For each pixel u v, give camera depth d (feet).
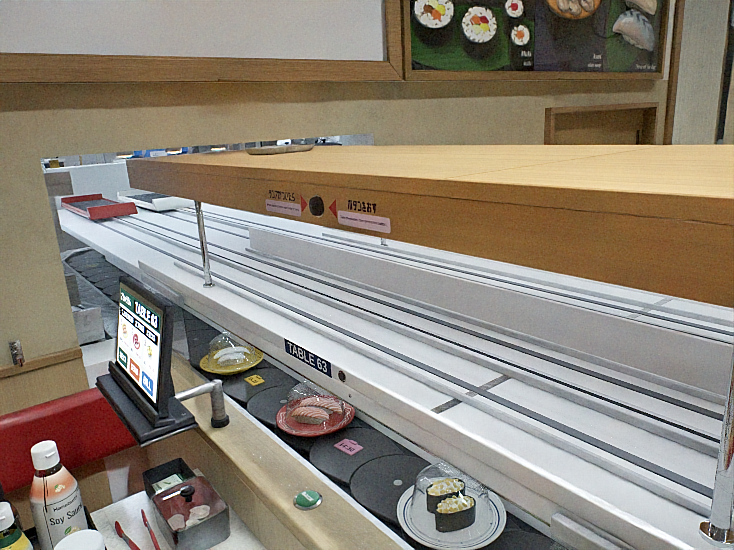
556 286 3.400
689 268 1.284
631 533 1.365
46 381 4.209
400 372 2.394
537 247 1.605
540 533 2.510
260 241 4.843
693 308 2.941
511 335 2.696
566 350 2.462
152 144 4.415
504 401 2.091
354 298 3.432
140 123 4.332
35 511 2.650
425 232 1.967
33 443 4.073
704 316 2.752
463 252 1.841
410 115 5.970
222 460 3.197
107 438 4.397
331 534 2.457
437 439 1.895
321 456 3.123
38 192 4.000
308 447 3.217
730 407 1.284
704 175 1.560
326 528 2.495
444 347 2.570
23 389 4.124
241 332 3.080
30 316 4.115
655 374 2.246
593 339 2.436
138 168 4.519
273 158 3.592
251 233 4.953
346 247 4.842
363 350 2.584
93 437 4.328
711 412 1.937
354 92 5.482
